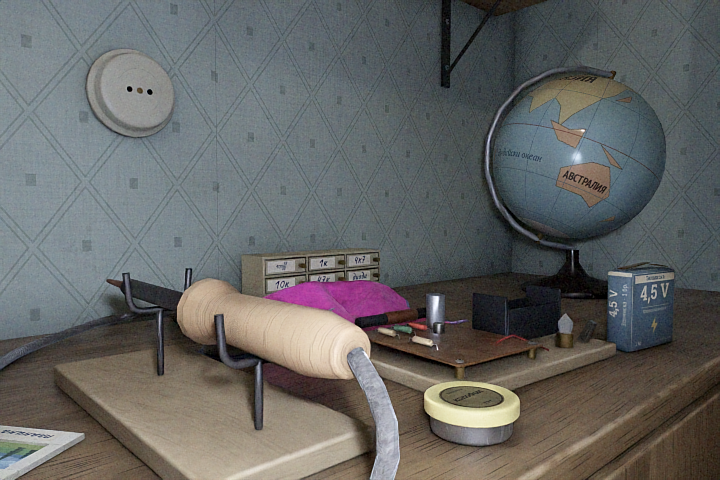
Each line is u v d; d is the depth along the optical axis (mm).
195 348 419
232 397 273
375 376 178
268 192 640
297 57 661
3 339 466
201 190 583
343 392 317
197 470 196
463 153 890
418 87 810
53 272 490
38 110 477
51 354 401
